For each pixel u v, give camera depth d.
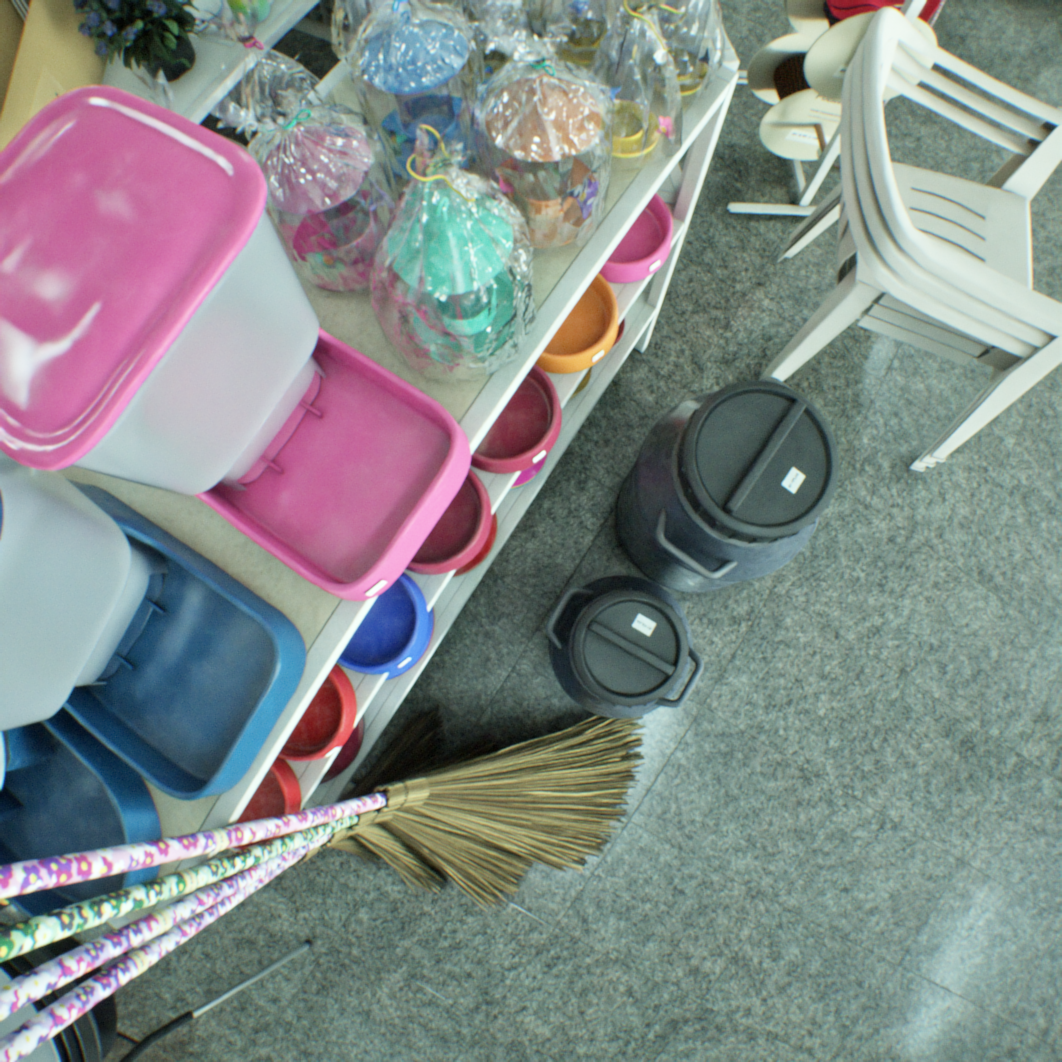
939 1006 1.486
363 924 1.543
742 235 1.793
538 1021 1.504
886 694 1.615
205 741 0.684
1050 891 1.525
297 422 0.729
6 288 0.405
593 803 1.487
